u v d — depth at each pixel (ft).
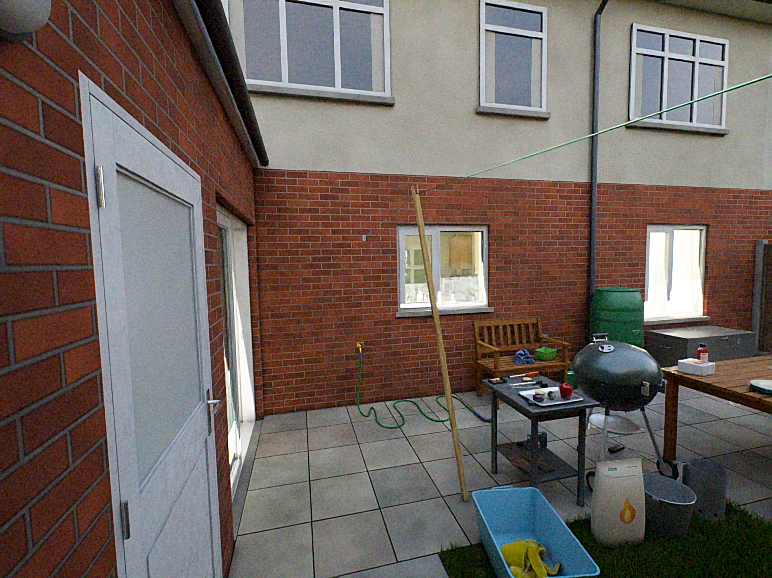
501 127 14.183
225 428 6.458
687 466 7.638
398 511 7.685
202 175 5.513
